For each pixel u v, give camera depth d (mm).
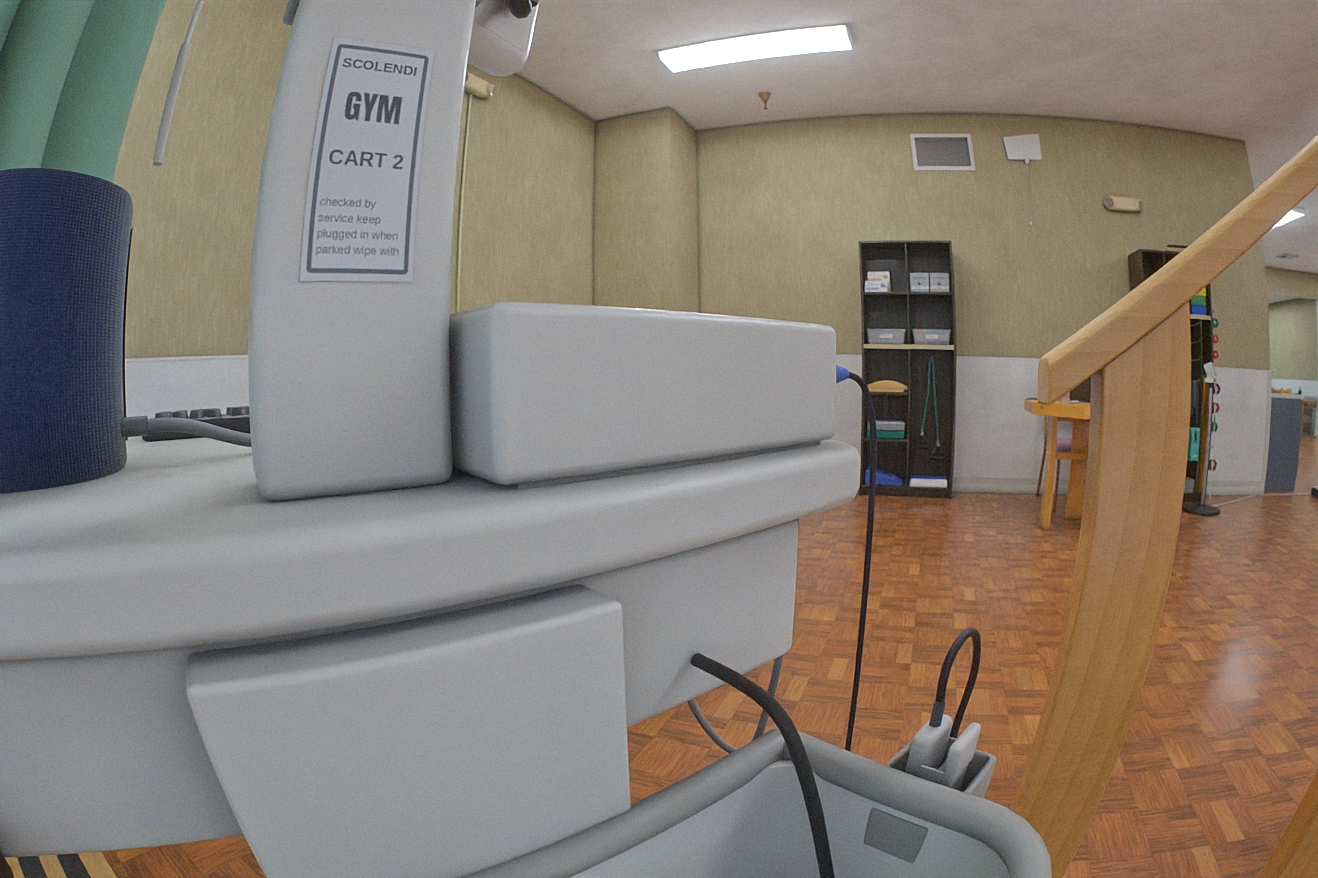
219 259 1942
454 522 167
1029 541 2863
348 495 181
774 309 4790
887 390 4190
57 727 86
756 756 236
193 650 123
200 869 632
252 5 1763
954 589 2315
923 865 186
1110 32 2276
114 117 375
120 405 201
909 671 1663
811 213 4597
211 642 117
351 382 178
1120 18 2098
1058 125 3660
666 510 217
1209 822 632
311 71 154
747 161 4766
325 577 139
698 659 246
